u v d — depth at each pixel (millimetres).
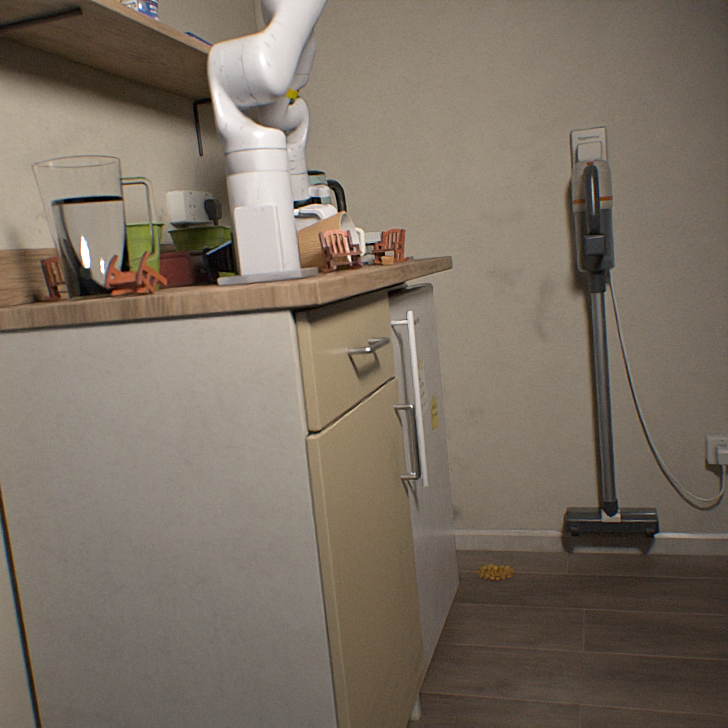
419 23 2052
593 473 2109
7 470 1121
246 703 1064
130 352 1027
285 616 1023
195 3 1841
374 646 1148
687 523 2058
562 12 1946
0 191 1196
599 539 2120
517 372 2126
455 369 2175
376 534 1190
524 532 2184
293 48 1081
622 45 1918
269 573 1020
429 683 1574
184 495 1039
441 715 1463
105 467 1069
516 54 1994
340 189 1782
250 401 987
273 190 1052
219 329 983
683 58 1883
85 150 1404
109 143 1477
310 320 968
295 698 1039
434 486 1700
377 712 1144
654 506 2076
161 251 1611
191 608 1065
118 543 1084
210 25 1910
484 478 2202
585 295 2040
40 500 1112
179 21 1762
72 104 1376
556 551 2161
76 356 1054
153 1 1395
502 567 2077
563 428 2113
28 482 1113
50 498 1106
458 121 2063
